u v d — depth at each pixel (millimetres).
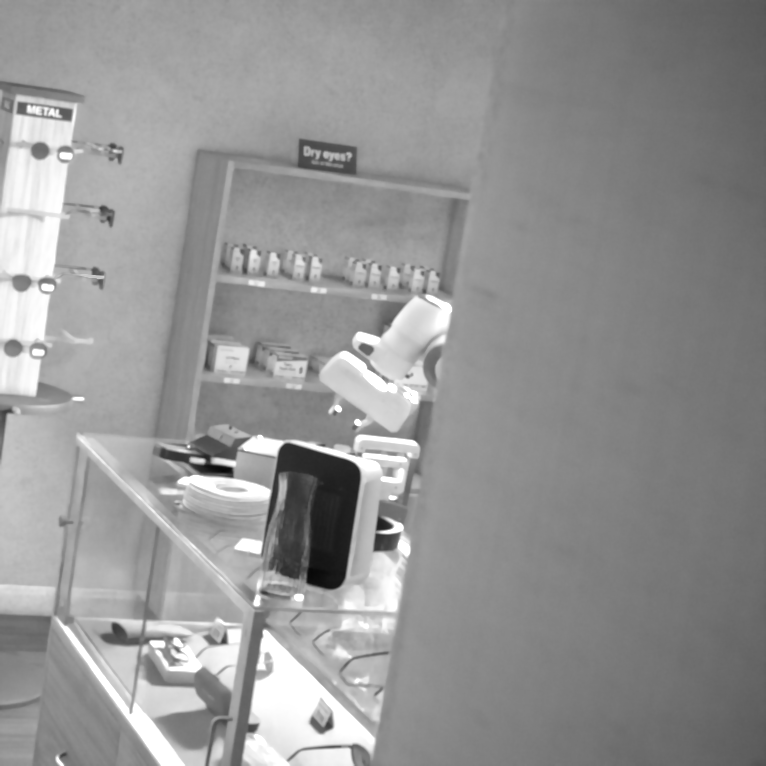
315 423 6157
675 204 990
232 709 3223
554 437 1092
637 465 1002
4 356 5031
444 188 5937
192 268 5772
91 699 3921
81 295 5782
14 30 5531
